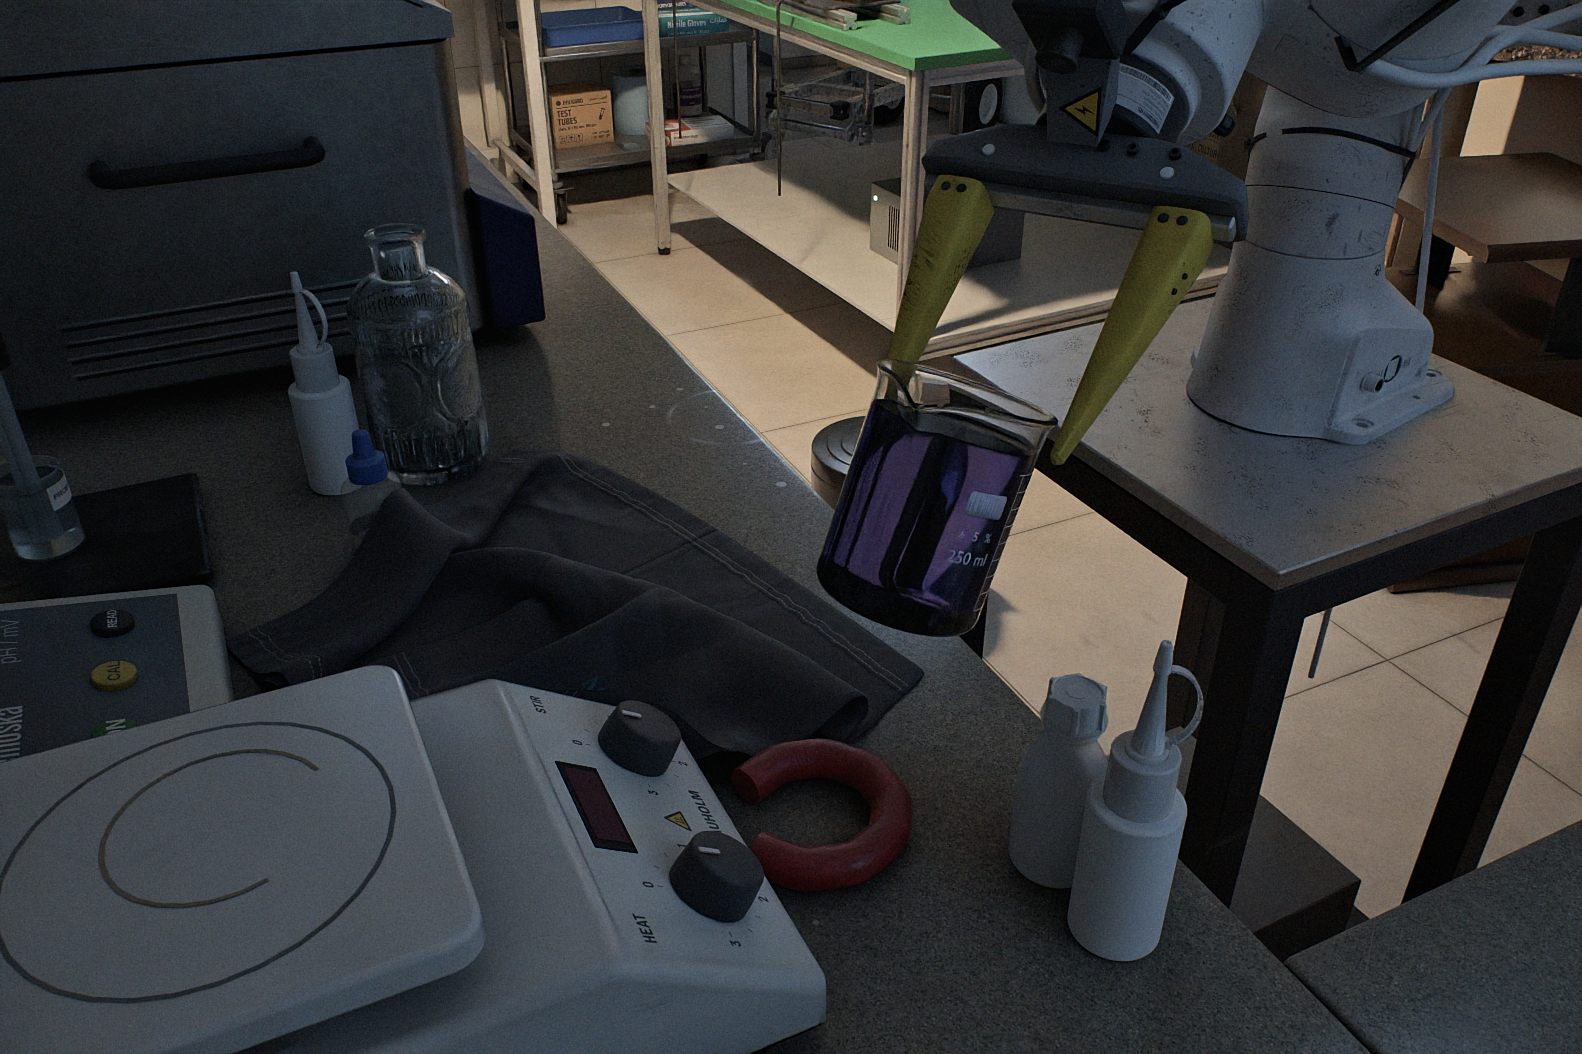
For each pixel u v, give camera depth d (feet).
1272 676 2.922
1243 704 2.943
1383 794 5.994
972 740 1.940
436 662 2.082
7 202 2.585
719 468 2.674
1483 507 3.002
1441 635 7.059
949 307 9.228
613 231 12.995
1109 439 3.265
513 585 2.214
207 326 2.868
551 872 1.362
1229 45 1.728
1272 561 2.775
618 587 2.186
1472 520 3.007
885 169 12.237
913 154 7.966
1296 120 3.024
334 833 1.296
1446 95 2.893
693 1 10.260
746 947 1.397
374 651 2.123
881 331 10.751
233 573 2.341
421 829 1.300
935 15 8.794
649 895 1.389
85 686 1.864
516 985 1.238
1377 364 3.275
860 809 1.815
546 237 3.937
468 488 2.590
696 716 1.973
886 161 12.472
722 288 11.618
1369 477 3.090
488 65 13.418
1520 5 2.632
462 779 1.485
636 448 2.751
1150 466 3.142
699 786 1.674
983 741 1.938
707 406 2.925
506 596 2.238
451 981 1.242
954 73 7.859
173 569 2.276
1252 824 4.391
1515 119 8.691
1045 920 1.643
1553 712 6.496
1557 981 1.559
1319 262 3.084
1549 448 3.214
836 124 16.629
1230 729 3.006
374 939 1.181
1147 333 1.629
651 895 1.391
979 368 3.639
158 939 1.182
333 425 2.504
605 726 1.634
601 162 12.917
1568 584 3.395
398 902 1.218
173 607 2.071
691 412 2.899
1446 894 1.677
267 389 3.011
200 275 2.812
